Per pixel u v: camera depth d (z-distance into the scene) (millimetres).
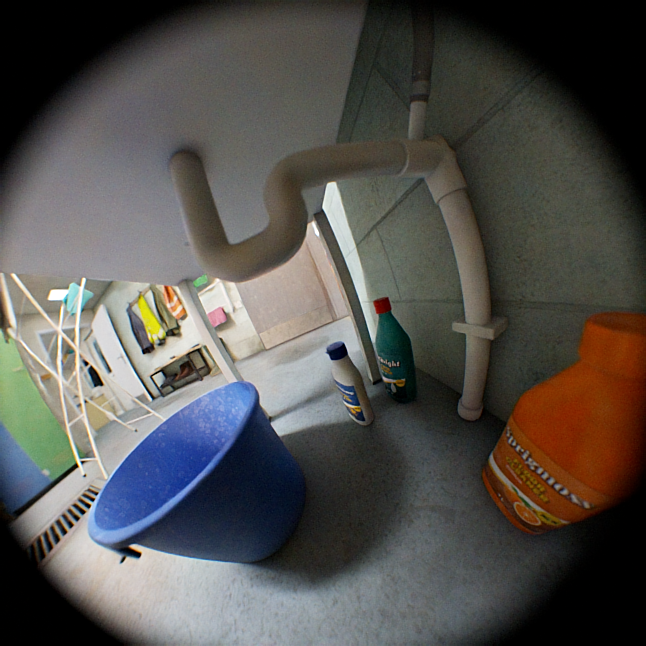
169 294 1447
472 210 93
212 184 113
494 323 120
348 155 78
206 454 239
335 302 1628
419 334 338
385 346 281
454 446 161
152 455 146
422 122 54
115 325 1479
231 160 94
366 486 175
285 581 67
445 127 61
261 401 593
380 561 72
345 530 120
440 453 166
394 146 74
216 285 1587
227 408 287
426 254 215
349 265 595
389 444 231
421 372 371
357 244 443
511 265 90
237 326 1738
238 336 1769
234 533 76
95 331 1299
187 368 1632
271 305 1512
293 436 348
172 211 114
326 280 1561
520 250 74
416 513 108
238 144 80
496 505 62
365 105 102
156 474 132
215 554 60
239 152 89
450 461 145
